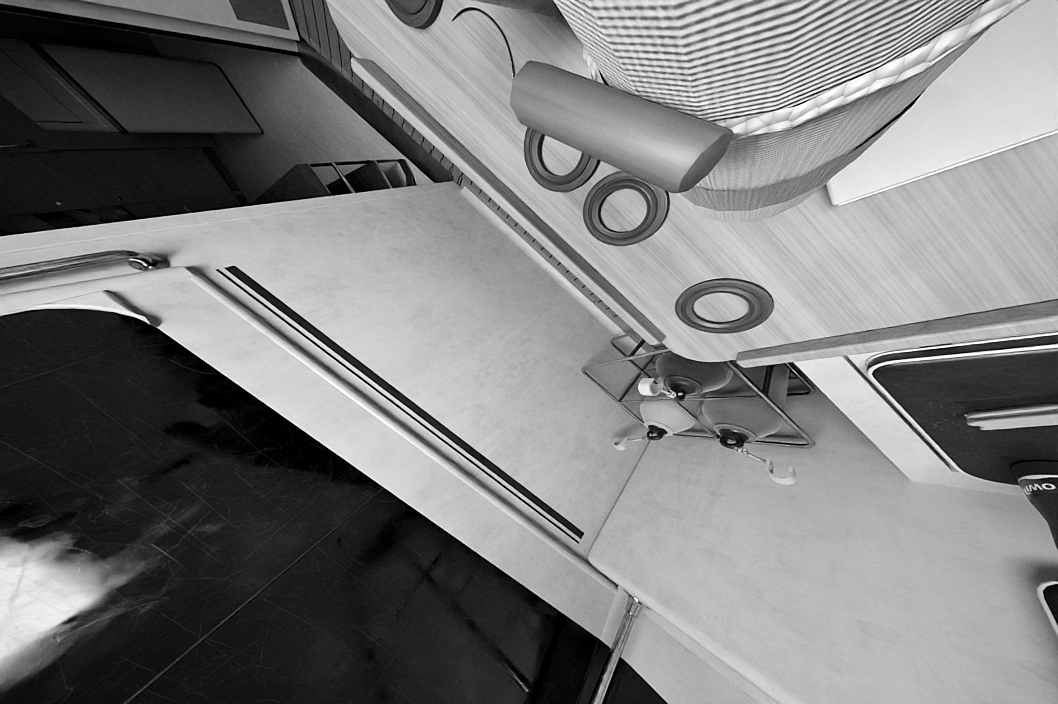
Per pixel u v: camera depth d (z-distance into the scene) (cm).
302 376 61.4
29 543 37.2
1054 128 10.1
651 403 90.1
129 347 50.2
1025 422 31.2
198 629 40.7
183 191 247.9
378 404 68.0
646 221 20.8
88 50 115.7
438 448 70.4
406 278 85.1
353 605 49.8
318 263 74.5
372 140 120.1
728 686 57.7
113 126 129.2
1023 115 10.2
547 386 94.1
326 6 86.5
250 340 59.6
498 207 108.3
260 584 45.5
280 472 52.9
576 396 98.3
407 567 56.0
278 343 61.9
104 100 124.1
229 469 49.6
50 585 36.6
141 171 218.5
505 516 69.9
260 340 60.5
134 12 78.8
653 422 86.6
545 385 93.8
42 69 111.5
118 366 48.5
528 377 91.9
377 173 112.2
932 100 11.0
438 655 52.5
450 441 72.5
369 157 129.6
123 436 45.3
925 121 11.4
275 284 67.7
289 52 104.0
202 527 45.2
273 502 50.6
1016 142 10.7
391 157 121.4
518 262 111.5
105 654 36.4
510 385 87.5
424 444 67.9
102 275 54.3
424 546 59.0
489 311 95.0
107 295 50.8
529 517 74.3
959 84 10.5
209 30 89.3
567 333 108.7
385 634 50.2
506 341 93.4
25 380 42.9
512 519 70.5
